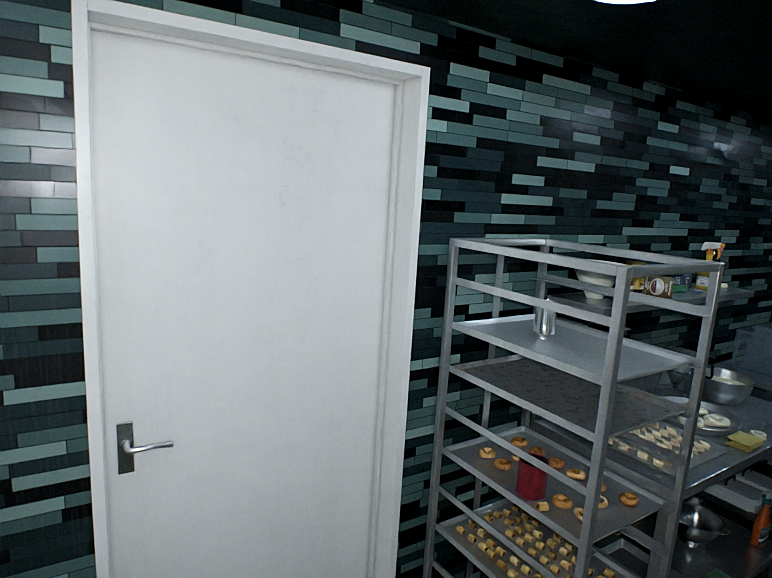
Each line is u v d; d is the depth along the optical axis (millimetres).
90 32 1247
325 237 1679
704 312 1478
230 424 1619
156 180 1385
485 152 1805
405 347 1769
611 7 1431
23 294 1162
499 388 1599
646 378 2573
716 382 2427
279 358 1668
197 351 1524
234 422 1624
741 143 2734
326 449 1825
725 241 2822
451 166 1738
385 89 1700
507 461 1768
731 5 1352
